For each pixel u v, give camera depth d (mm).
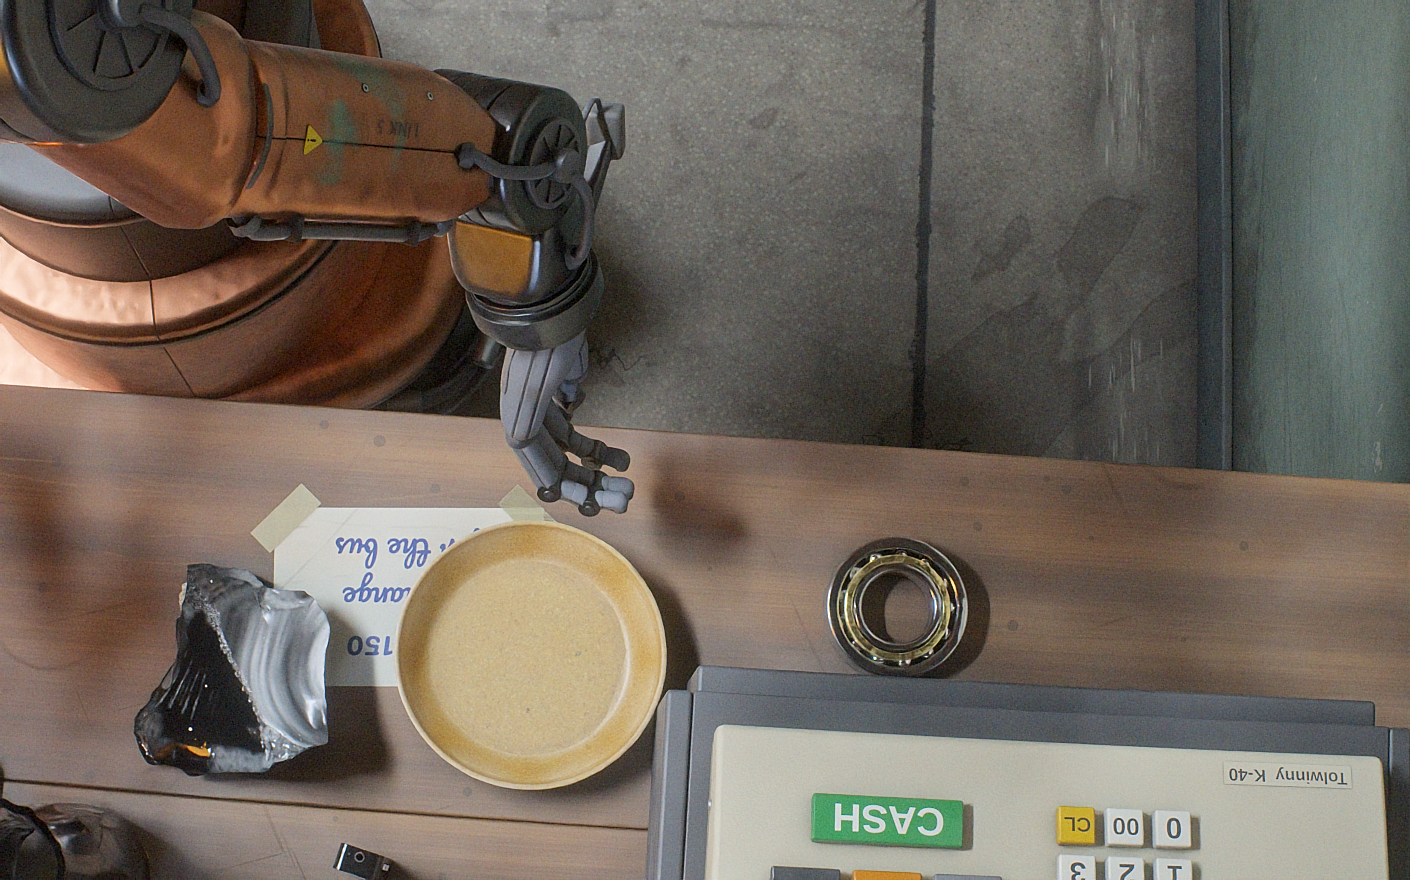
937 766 1111
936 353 2249
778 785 1099
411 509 1248
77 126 726
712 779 1115
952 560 1266
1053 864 1094
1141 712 1164
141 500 1237
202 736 1187
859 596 1239
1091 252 2285
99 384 1869
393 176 912
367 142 891
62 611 1221
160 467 1242
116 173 790
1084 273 2279
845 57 2307
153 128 779
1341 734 1156
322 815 1210
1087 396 2253
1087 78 2324
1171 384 2263
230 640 1197
